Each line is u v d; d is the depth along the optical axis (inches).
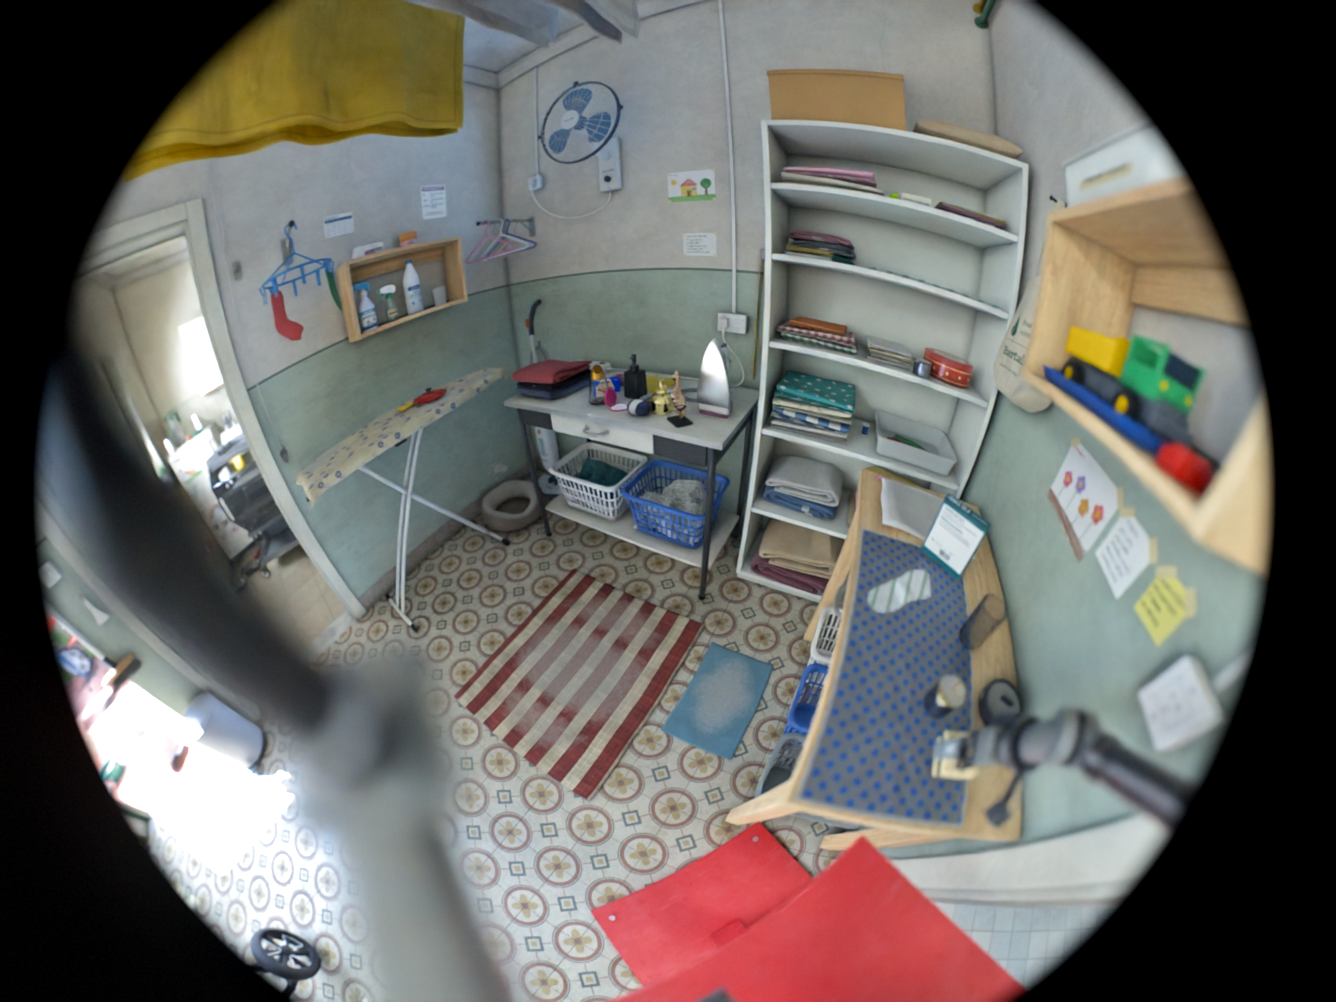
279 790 21.12
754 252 45.78
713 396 47.68
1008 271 20.35
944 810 9.50
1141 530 6.26
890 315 39.96
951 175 21.22
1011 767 6.52
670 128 37.17
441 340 61.59
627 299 60.93
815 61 20.37
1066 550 13.22
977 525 20.61
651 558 71.95
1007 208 16.89
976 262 27.53
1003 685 13.83
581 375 60.76
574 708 46.23
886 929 5.45
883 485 34.75
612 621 59.68
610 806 33.83
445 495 74.23
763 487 60.09
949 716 14.26
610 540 76.51
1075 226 5.95
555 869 25.41
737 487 71.82
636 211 49.64
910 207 22.46
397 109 11.98
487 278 65.40
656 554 72.80
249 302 23.19
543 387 56.22
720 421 48.22
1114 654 6.21
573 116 32.54
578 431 56.01
